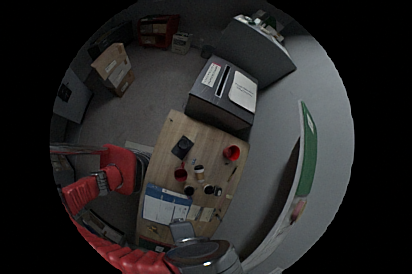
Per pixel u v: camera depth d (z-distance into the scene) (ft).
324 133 0.703
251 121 2.178
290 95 1.668
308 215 0.494
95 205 2.802
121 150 1.735
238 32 1.279
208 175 2.404
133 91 4.302
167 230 1.979
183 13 2.214
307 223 0.407
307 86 1.074
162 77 4.759
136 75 4.360
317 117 0.882
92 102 3.390
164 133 2.237
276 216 1.099
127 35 2.906
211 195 2.379
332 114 0.477
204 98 1.938
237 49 1.855
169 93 4.803
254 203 1.790
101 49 1.694
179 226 0.488
